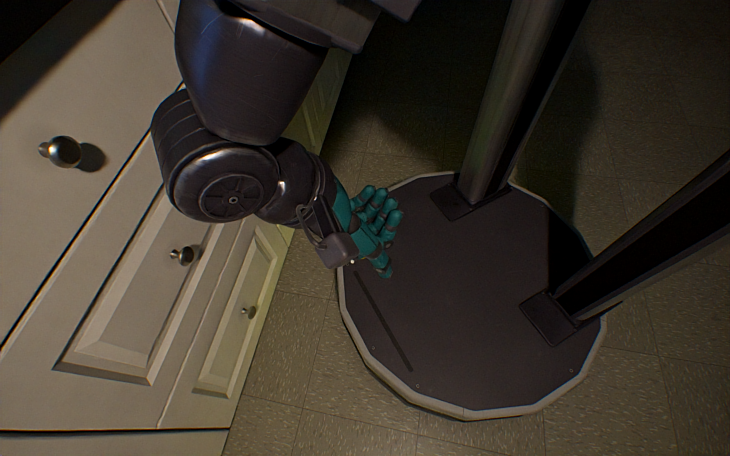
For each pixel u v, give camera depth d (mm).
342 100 1502
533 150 1275
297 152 249
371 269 808
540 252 796
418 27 1749
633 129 1290
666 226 439
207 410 668
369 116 1437
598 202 1139
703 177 385
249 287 784
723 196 368
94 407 407
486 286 764
